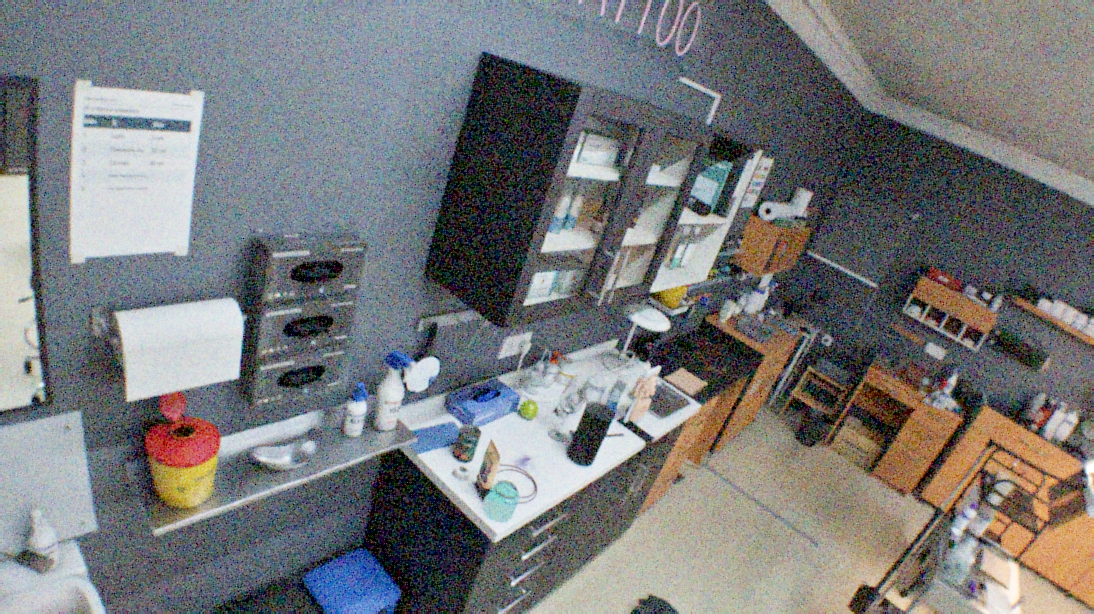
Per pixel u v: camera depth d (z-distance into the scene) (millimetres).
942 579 1944
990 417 3756
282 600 1608
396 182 1333
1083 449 3640
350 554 1856
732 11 2073
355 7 1036
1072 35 1393
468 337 1860
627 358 2668
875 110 4312
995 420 3736
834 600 2898
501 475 1705
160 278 1008
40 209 788
